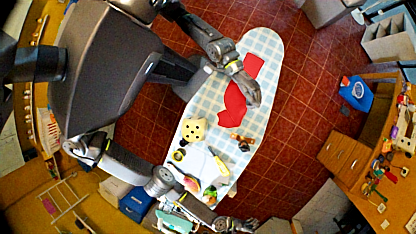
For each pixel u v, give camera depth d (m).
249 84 0.356
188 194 0.444
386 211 0.333
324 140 1.323
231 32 1.240
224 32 1.250
